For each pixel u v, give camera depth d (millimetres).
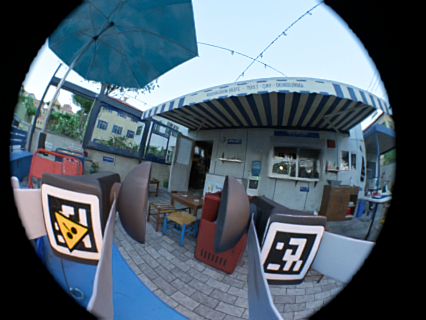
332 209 1394
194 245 1145
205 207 987
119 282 71
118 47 892
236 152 3658
